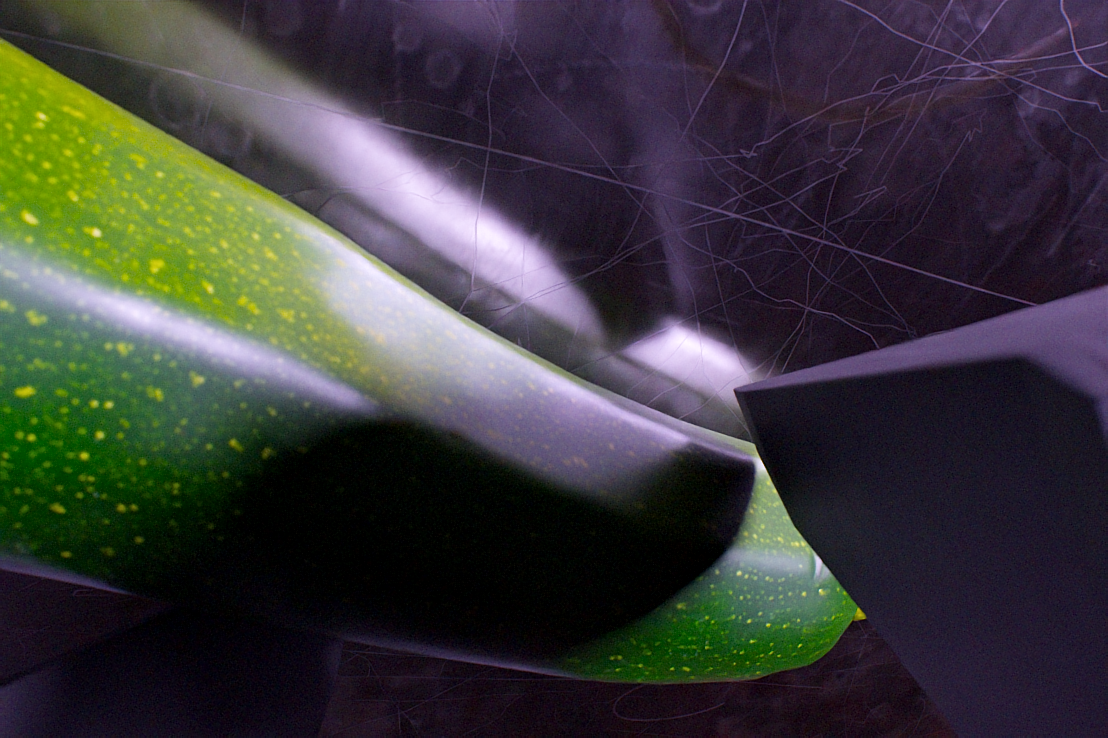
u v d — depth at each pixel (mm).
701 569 101
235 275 76
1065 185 123
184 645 91
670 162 113
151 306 70
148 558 77
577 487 92
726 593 104
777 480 100
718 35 106
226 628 97
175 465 73
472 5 100
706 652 106
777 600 108
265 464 76
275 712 100
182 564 78
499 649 95
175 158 79
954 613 62
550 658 98
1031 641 52
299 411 76
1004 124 117
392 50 101
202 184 79
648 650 102
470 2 100
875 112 113
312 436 77
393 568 84
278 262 80
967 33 110
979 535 52
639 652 102
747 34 106
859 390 61
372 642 91
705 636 104
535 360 100
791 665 117
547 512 90
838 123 113
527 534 89
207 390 73
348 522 80
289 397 76
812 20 106
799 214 119
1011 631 54
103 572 78
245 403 74
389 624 89
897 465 60
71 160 71
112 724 80
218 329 73
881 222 122
